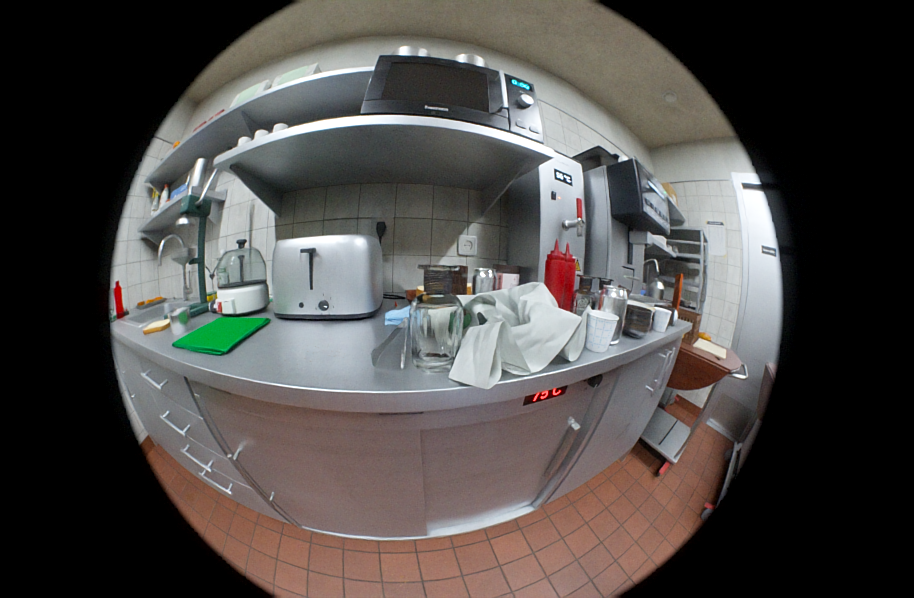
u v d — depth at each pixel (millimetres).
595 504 491
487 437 358
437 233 814
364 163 528
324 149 392
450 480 375
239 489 225
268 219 632
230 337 239
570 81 695
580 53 379
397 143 427
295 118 496
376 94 306
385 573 265
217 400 190
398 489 317
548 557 300
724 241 469
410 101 330
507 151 445
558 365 266
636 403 463
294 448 250
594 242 661
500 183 634
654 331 396
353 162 509
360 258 420
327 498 293
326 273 398
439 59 298
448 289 244
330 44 372
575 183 621
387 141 411
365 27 327
